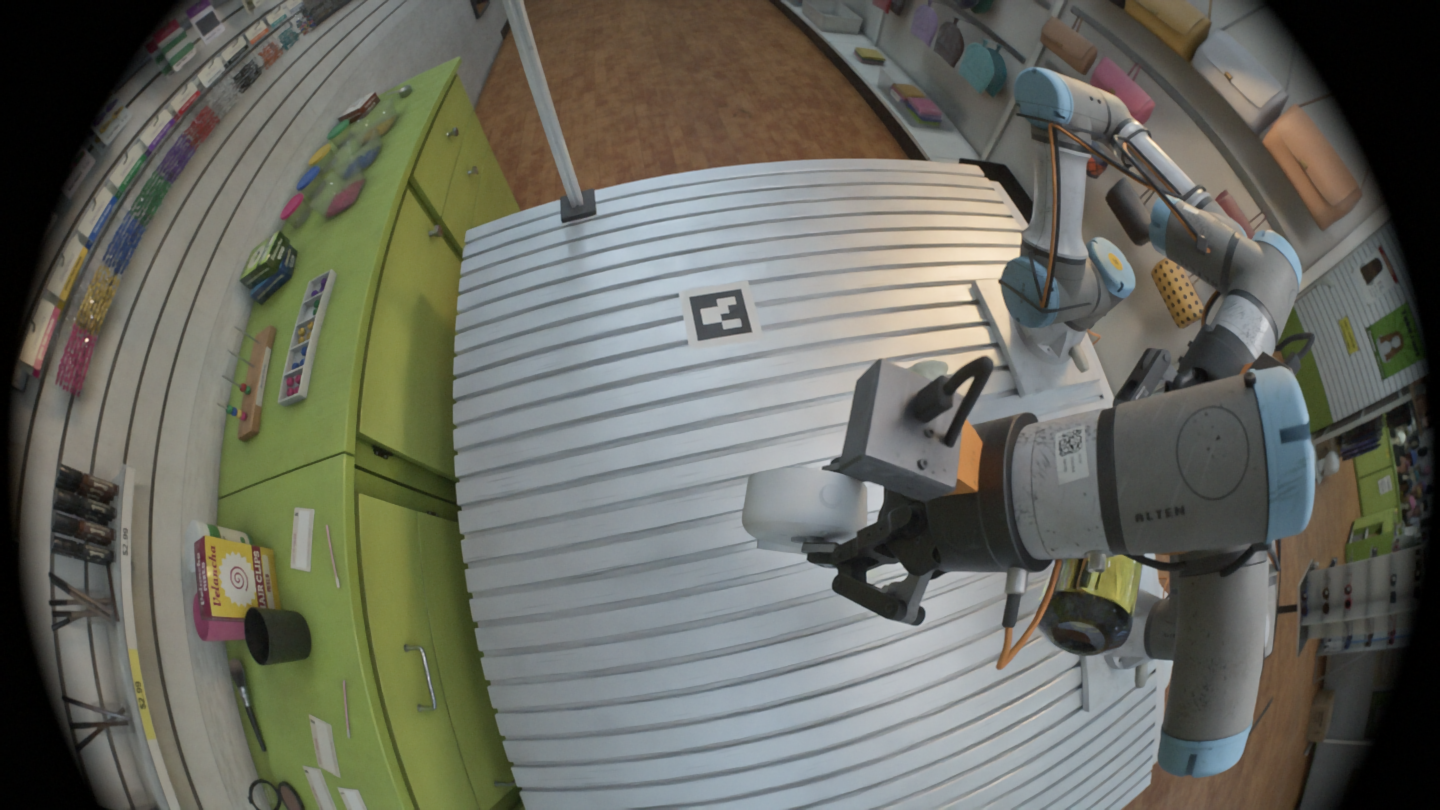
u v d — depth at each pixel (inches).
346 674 16.24
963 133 61.39
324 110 26.07
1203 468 3.46
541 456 22.34
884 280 24.99
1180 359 8.32
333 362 20.67
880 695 19.35
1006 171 54.05
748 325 24.08
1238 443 2.93
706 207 26.35
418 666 22.00
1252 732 34.71
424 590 25.42
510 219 26.50
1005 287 18.42
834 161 27.79
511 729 18.76
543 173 65.27
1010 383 23.42
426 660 21.28
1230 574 4.12
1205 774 3.09
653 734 18.94
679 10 86.64
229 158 14.49
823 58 77.11
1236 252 5.91
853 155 66.19
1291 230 11.01
